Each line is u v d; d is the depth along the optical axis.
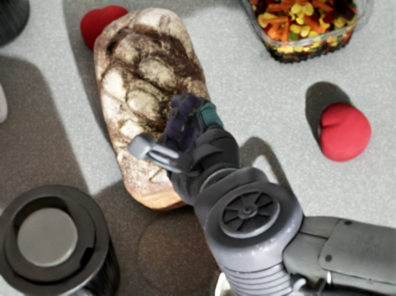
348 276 0.479
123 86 0.713
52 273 0.631
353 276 0.477
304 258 0.495
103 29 0.813
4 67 0.840
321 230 0.504
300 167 0.775
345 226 0.499
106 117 0.718
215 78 0.817
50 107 0.819
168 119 0.693
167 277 0.745
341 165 0.773
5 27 0.820
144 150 0.570
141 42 0.727
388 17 0.829
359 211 0.755
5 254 0.638
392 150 0.775
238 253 0.504
